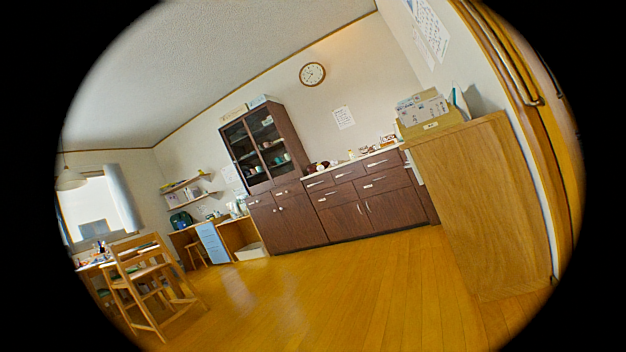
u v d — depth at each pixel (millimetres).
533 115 572
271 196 2399
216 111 2977
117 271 2438
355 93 2293
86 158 2656
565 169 537
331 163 2103
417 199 1874
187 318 1562
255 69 2515
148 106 2407
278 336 1058
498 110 741
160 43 1571
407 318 900
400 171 1882
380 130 2268
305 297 1397
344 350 830
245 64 2344
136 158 3326
